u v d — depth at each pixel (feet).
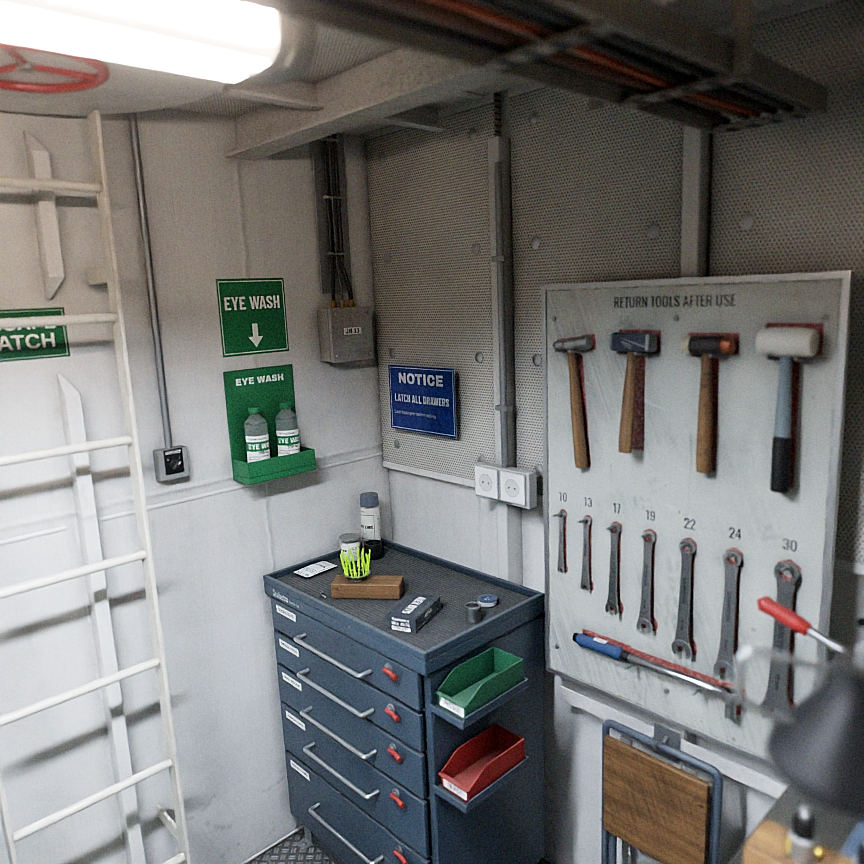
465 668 5.747
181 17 2.510
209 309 6.473
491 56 3.132
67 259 5.604
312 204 7.103
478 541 7.305
